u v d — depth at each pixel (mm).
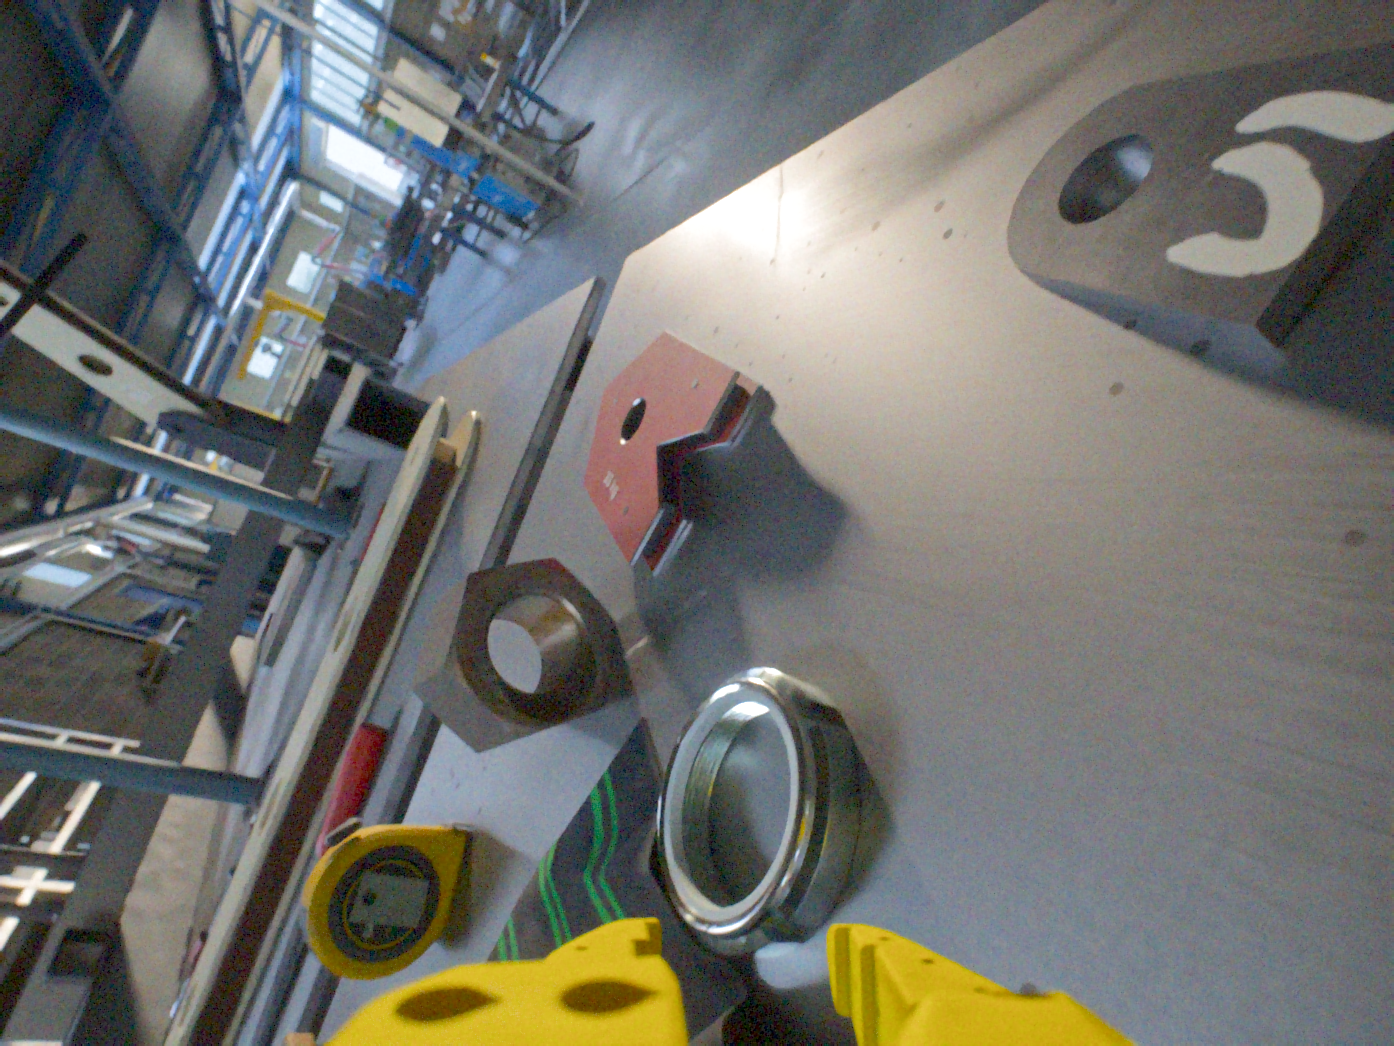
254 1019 684
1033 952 148
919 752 188
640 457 368
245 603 1576
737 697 232
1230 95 171
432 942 387
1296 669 129
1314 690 126
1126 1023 131
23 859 1212
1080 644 163
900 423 240
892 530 225
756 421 319
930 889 171
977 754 174
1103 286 181
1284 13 179
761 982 203
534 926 313
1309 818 121
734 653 270
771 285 355
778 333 331
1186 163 174
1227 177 164
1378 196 144
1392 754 115
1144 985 131
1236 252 155
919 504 220
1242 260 153
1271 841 124
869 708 207
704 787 249
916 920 172
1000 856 161
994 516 195
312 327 30340
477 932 362
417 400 1043
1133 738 147
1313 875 118
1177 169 175
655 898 226
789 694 216
